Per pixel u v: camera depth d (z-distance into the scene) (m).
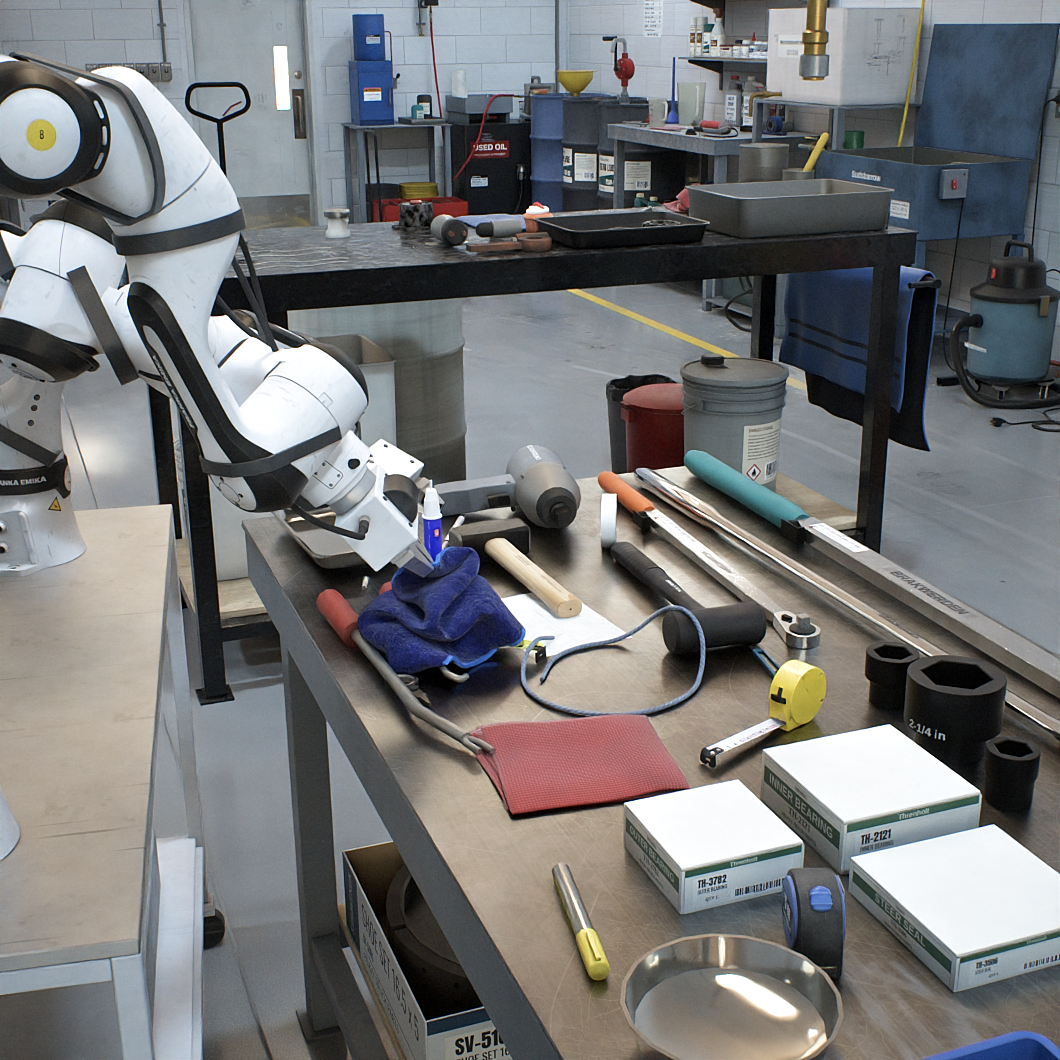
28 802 1.409
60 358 1.643
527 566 1.810
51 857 1.315
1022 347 5.954
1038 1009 1.035
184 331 1.301
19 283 1.641
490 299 8.430
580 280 3.416
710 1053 0.976
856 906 1.157
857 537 3.984
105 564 2.031
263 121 10.851
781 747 1.305
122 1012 1.217
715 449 4.112
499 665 1.598
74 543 2.055
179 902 2.270
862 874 1.153
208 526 3.312
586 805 1.310
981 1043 0.926
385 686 1.540
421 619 1.598
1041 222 6.560
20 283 1.640
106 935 1.202
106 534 2.151
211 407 1.334
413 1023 1.882
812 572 1.788
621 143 9.076
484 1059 1.872
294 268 3.228
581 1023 1.025
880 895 1.131
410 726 1.461
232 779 3.088
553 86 11.126
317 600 1.728
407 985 1.892
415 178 11.266
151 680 1.670
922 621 1.704
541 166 10.573
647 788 1.323
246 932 2.566
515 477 2.059
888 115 7.540
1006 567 4.241
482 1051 1.867
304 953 2.287
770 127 8.097
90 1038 1.813
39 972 1.190
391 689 1.532
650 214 3.773
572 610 1.721
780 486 4.335
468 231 3.778
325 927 2.249
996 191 6.378
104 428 5.796
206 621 3.380
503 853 1.236
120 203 1.248
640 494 2.079
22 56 1.197
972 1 6.814
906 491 4.933
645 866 1.204
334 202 11.099
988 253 6.930
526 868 1.214
